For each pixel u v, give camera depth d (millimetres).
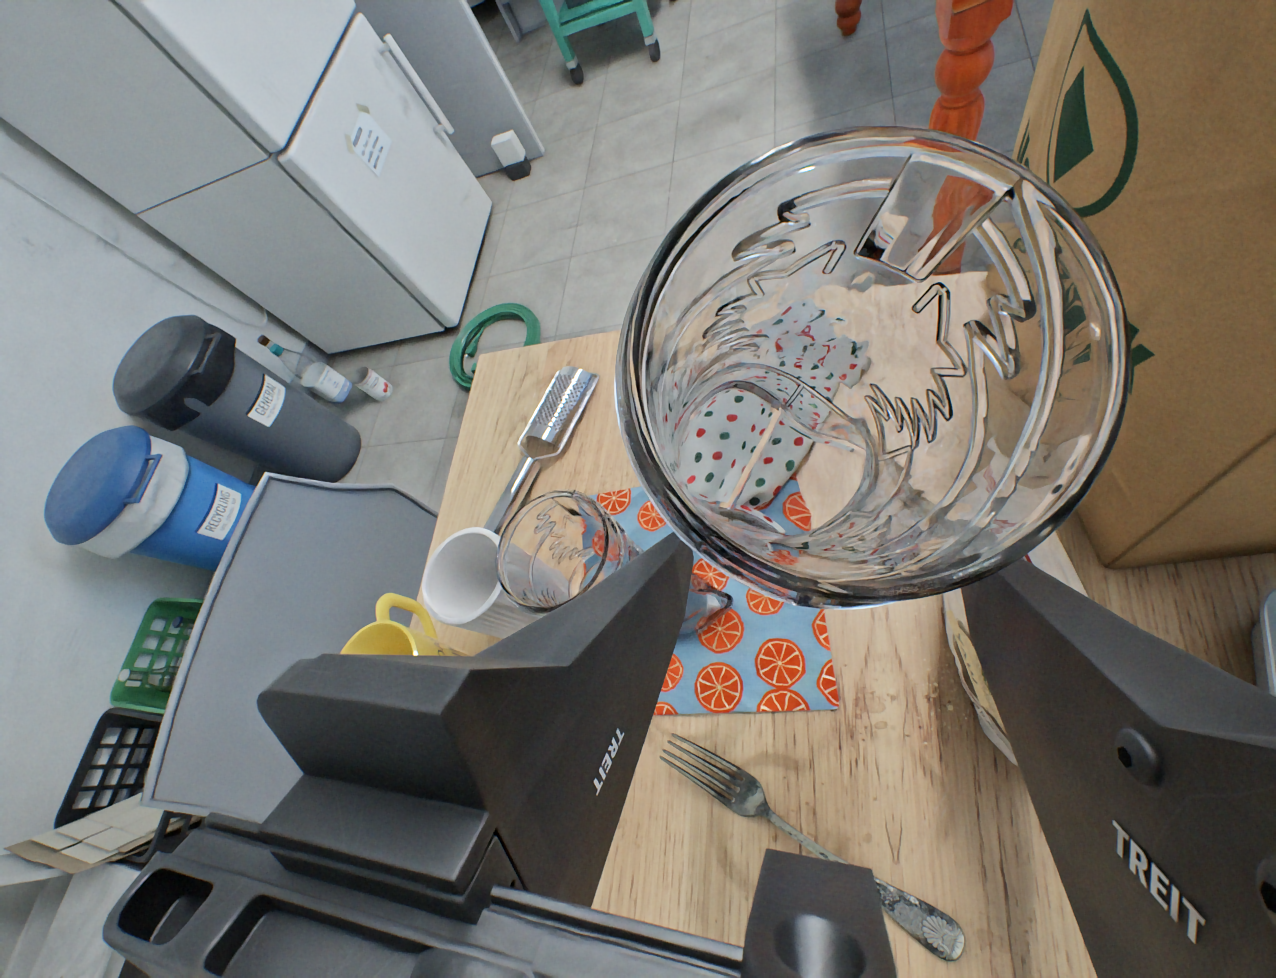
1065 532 354
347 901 66
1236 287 180
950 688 344
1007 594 87
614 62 2195
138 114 1234
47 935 1175
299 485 627
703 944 56
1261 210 162
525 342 1677
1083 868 73
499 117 1986
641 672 103
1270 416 193
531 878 73
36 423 1354
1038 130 267
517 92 2394
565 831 81
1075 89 205
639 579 103
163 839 1215
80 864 1152
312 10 1363
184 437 1655
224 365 1405
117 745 1449
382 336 1920
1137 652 68
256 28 1227
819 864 52
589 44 2327
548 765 76
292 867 69
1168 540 284
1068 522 355
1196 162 174
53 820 1350
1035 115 273
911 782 332
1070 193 227
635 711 101
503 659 82
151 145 1305
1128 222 207
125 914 69
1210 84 158
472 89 1904
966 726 333
